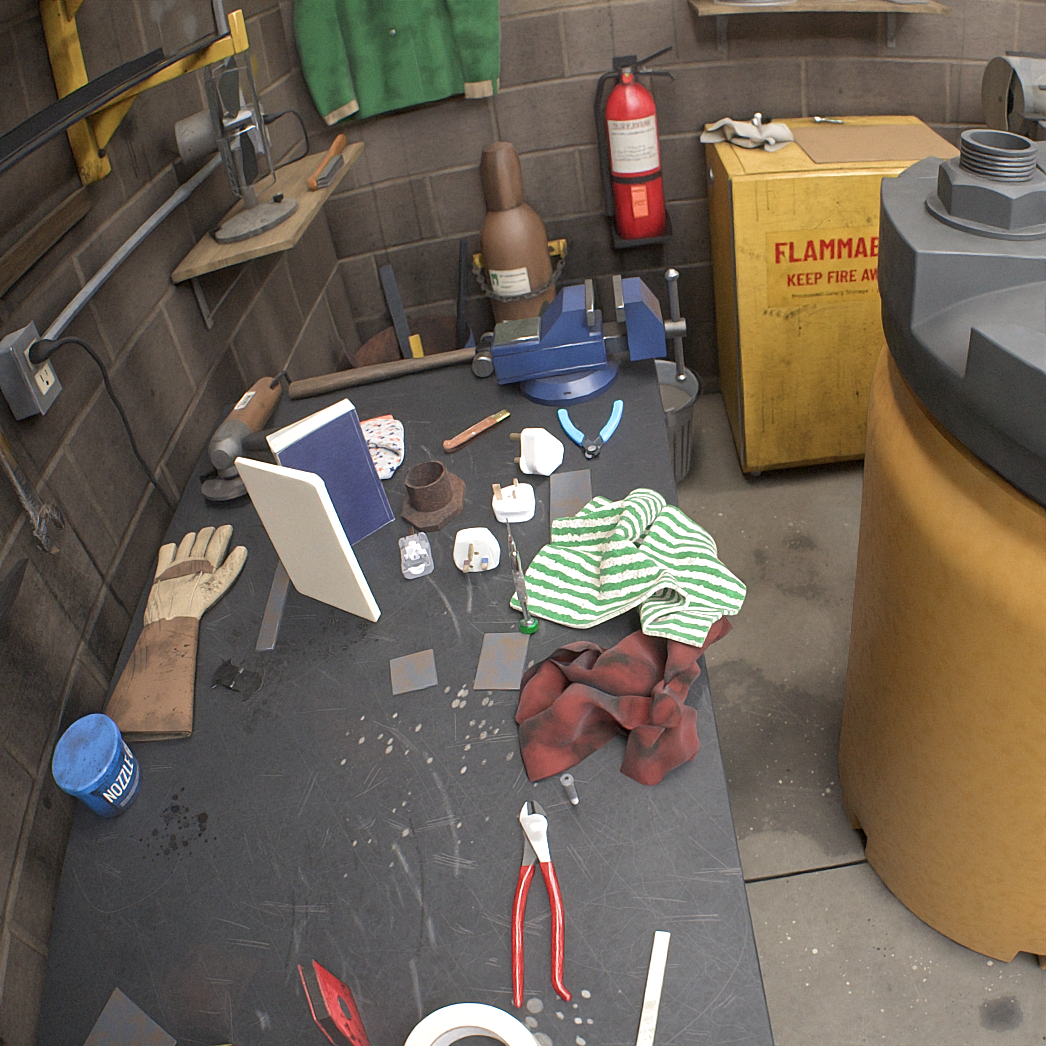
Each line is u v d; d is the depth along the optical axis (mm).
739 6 1656
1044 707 964
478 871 735
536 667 874
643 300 1164
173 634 917
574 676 828
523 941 682
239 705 871
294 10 1559
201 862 730
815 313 2019
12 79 660
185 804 778
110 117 853
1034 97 1811
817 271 1936
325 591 952
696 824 764
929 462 986
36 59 702
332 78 1710
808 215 1828
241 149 1210
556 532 1004
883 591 1190
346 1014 597
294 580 971
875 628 1262
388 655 916
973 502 928
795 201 1799
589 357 1212
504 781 802
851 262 1928
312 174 1496
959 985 1427
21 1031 590
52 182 820
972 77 2036
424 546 1012
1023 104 1769
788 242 1872
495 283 2151
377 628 944
